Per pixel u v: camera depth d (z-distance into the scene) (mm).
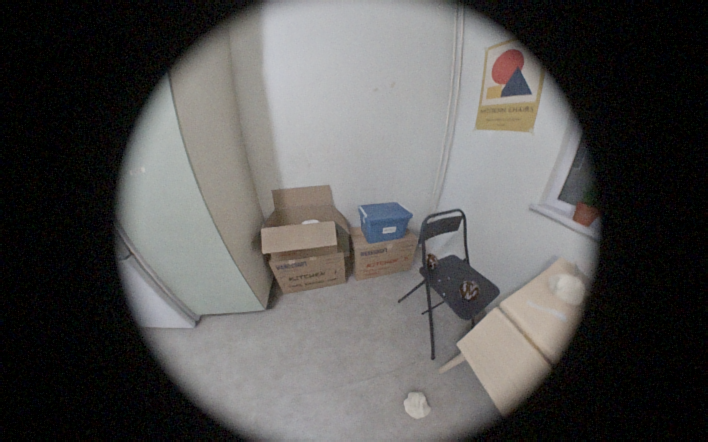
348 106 946
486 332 366
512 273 784
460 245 1228
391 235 1185
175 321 693
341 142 1060
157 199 441
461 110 977
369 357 777
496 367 314
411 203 1493
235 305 846
